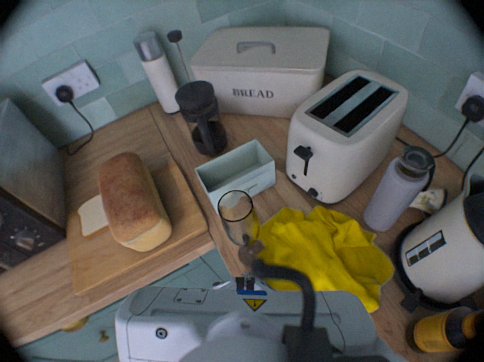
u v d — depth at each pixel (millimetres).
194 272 734
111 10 639
